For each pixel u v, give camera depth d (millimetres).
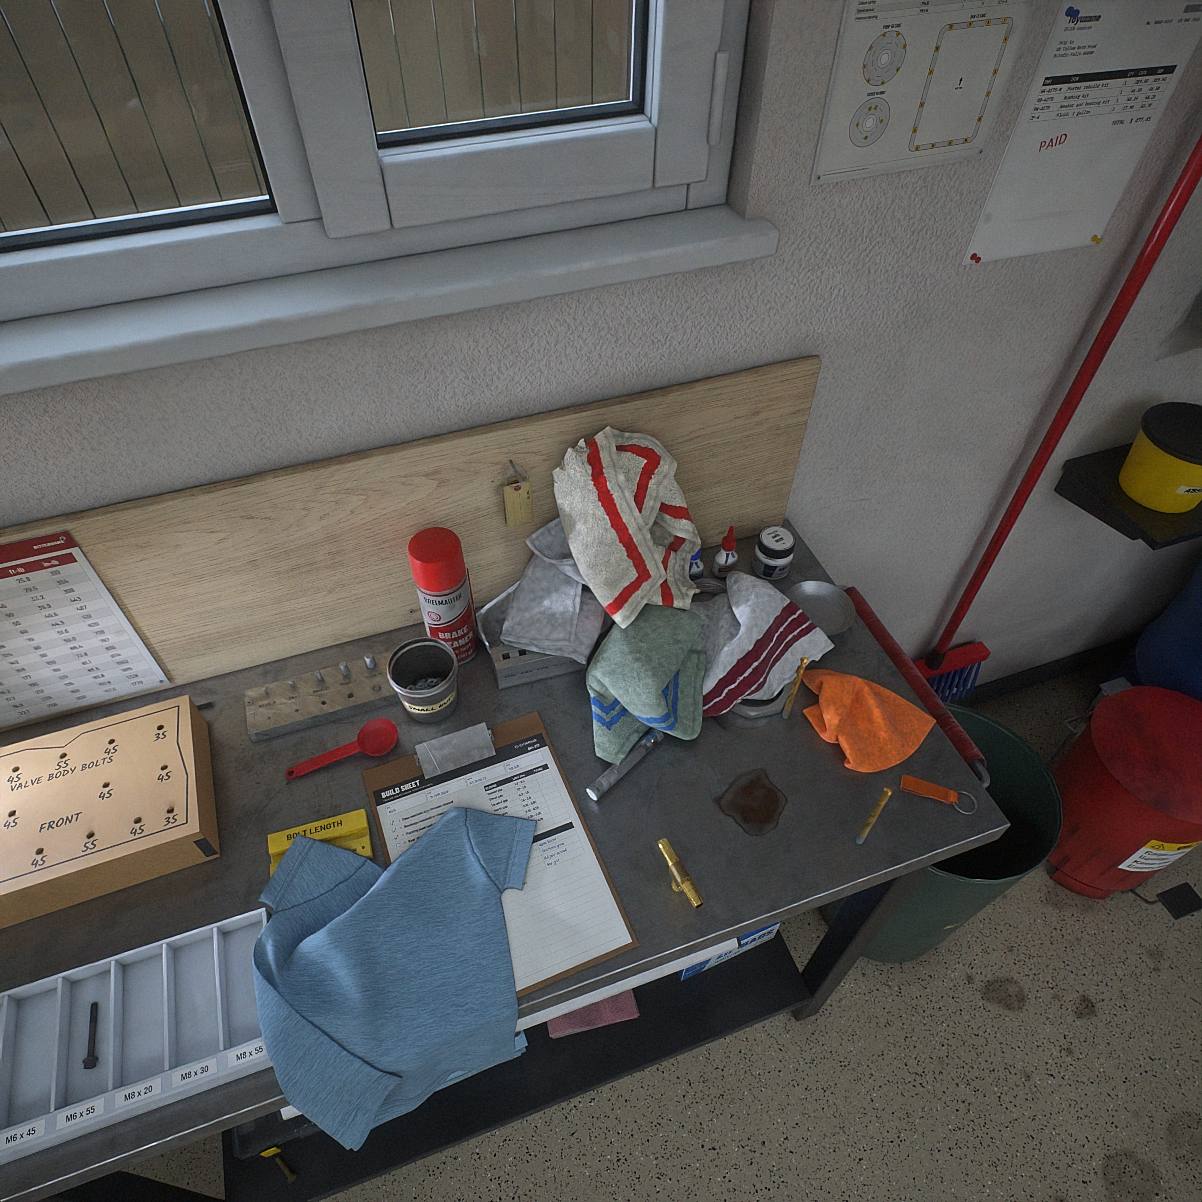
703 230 886
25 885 854
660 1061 1464
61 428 814
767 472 1183
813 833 962
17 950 876
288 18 655
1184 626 1782
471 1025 826
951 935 1769
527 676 1089
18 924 894
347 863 921
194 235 772
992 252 1053
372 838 958
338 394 889
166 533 917
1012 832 1547
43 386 746
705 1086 1585
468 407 957
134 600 969
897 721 1058
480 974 853
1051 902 1815
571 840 953
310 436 915
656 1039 1475
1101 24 874
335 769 1016
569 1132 1536
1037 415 1338
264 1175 1344
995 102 898
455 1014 828
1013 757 1515
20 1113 776
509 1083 1430
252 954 870
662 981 1538
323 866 916
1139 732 1607
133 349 748
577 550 1022
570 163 812
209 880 925
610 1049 1464
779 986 1533
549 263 839
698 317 974
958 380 1211
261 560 990
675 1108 1561
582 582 1075
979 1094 1577
